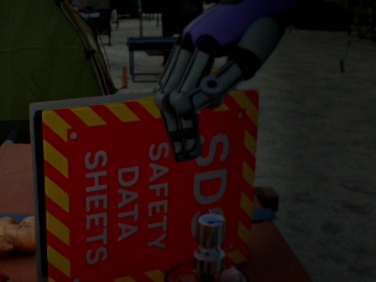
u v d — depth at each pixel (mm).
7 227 885
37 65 3347
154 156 707
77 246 706
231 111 724
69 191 685
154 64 6942
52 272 705
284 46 8635
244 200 764
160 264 748
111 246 720
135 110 685
